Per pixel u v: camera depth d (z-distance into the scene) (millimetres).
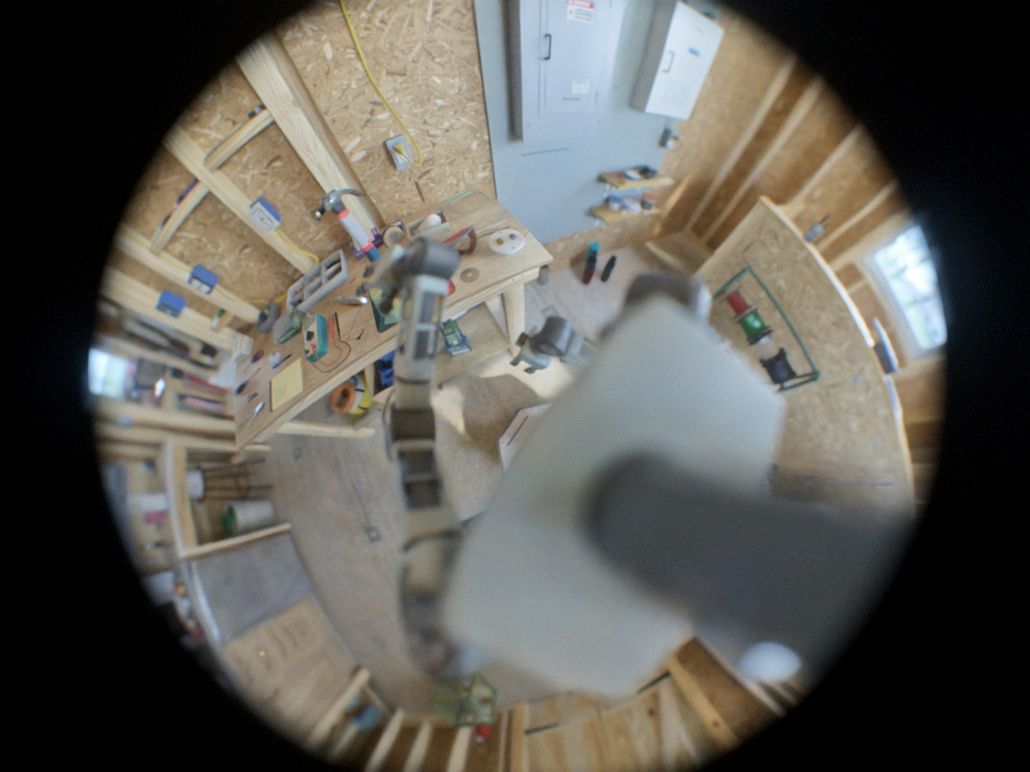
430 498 265
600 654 78
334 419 1361
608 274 1479
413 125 415
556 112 464
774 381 730
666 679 530
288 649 458
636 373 128
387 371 1061
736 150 807
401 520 219
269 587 651
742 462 107
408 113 372
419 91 323
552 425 121
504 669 831
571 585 95
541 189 863
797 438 798
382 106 317
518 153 649
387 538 1132
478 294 648
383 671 769
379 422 1349
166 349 818
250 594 504
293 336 575
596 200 1052
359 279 625
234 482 1060
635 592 61
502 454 1029
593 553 99
